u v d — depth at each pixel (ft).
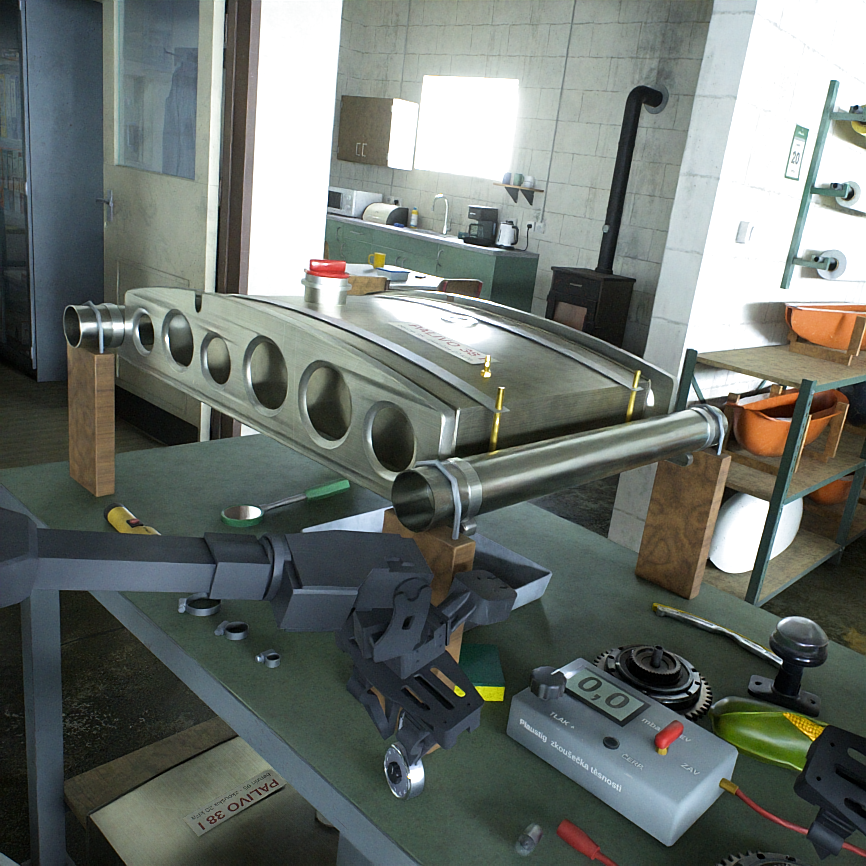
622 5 20.000
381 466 2.776
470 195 24.118
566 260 22.150
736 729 2.717
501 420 2.870
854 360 10.630
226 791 4.366
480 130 24.394
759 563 8.834
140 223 11.321
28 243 13.110
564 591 3.770
